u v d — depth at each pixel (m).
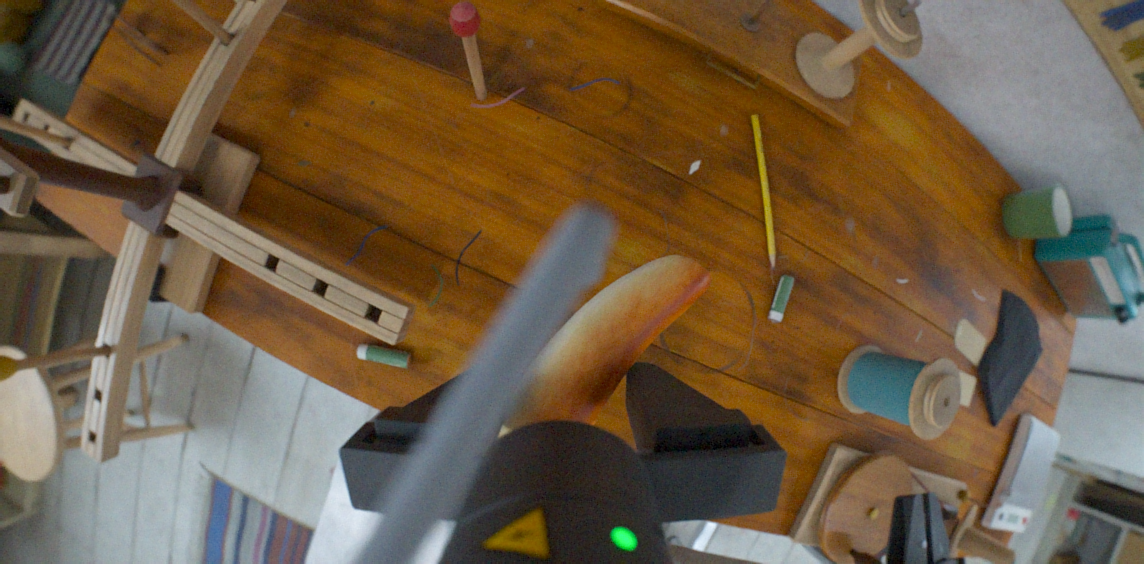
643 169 0.396
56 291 0.695
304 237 0.340
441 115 0.364
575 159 0.385
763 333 0.416
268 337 0.331
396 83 0.356
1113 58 0.251
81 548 0.771
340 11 0.345
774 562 1.229
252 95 0.328
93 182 0.186
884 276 0.448
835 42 0.409
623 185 0.393
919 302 0.459
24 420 0.433
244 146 0.327
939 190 0.472
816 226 0.430
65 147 0.233
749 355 0.413
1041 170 0.478
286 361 0.334
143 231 0.253
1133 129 0.302
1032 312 0.519
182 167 0.269
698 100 0.408
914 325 0.457
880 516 0.403
